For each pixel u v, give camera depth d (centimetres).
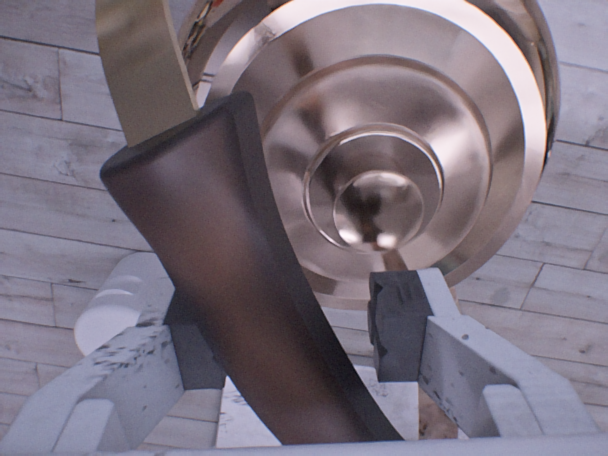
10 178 31.6
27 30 27.0
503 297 35.8
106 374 7.2
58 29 26.9
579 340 37.9
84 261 34.8
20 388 41.5
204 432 43.9
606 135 29.6
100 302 28.8
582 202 31.9
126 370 7.5
